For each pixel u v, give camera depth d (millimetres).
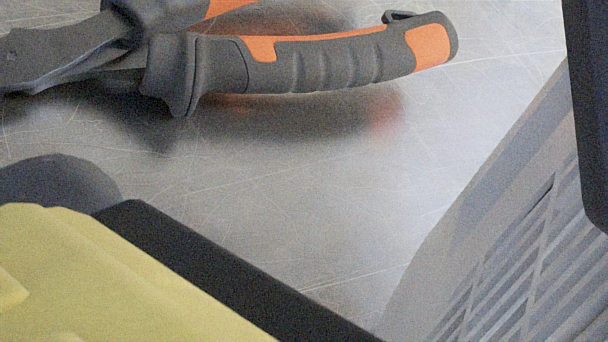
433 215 423
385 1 491
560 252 237
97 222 51
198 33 401
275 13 460
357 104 445
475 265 291
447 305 299
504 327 244
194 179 392
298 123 427
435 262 336
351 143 431
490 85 483
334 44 420
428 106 460
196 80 390
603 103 77
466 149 452
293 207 401
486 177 334
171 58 393
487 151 456
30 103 386
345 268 393
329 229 401
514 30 513
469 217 340
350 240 401
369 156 430
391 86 459
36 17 411
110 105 399
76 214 51
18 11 410
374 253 402
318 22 466
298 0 470
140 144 393
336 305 381
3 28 402
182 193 387
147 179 385
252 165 406
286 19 460
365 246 402
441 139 450
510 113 476
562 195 250
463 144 453
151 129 399
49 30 391
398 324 341
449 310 293
